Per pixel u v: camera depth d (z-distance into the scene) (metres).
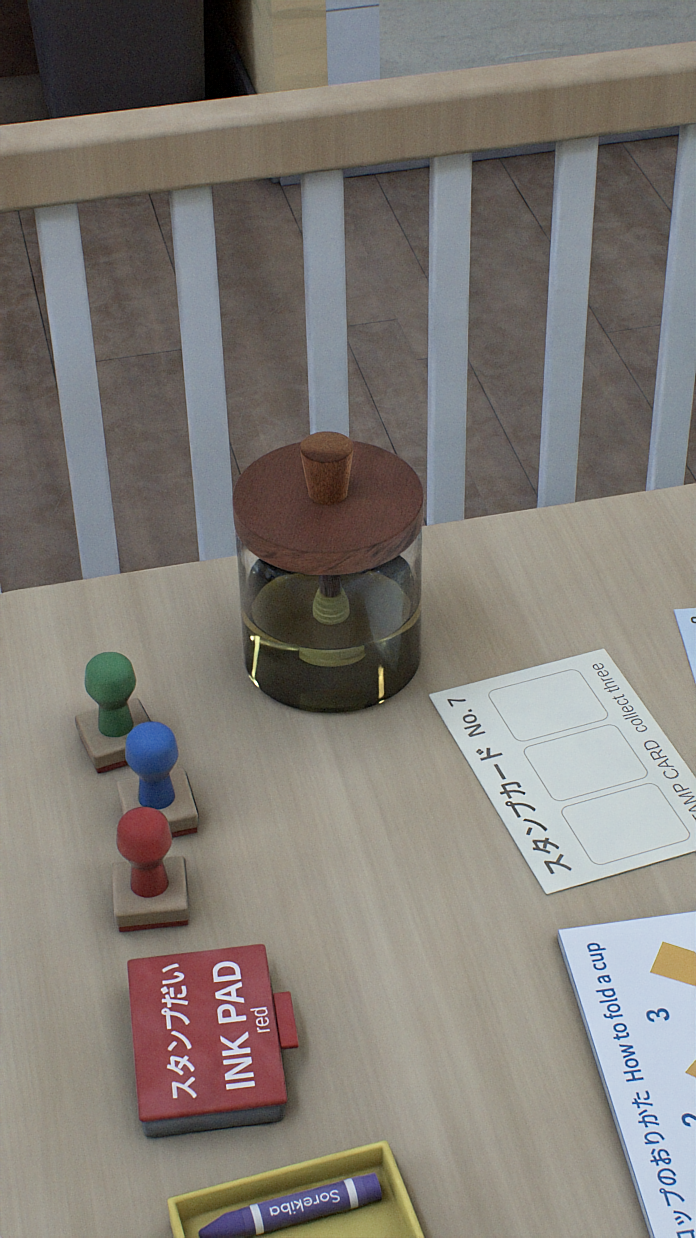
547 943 0.934
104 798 1.011
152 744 0.959
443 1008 0.907
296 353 2.093
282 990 0.916
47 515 1.893
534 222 2.287
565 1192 0.834
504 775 1.016
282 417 2.007
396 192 2.346
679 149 1.235
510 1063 0.883
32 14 2.411
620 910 0.948
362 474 1.030
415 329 2.123
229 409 2.019
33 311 2.165
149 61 2.335
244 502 1.014
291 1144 0.854
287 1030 0.880
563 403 1.328
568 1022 0.900
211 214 1.185
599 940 0.927
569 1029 0.897
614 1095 0.862
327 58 2.284
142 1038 0.877
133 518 1.887
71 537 1.867
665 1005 0.898
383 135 1.166
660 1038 0.884
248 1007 0.889
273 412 2.013
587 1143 0.851
